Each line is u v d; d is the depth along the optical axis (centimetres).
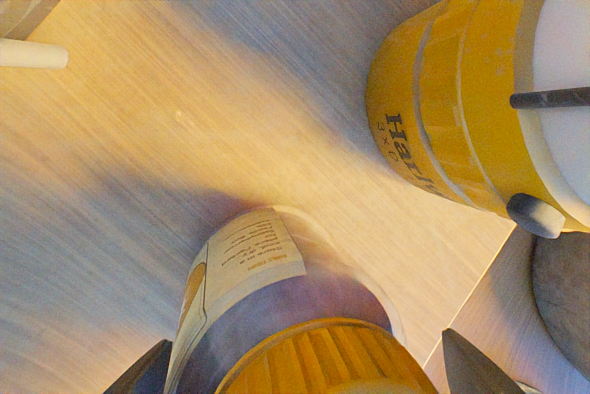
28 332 12.8
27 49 9.9
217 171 15.2
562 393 26.5
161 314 13.9
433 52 12.4
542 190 9.3
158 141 14.6
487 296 25.7
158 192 14.4
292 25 16.9
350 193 16.9
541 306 26.0
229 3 16.1
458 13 11.7
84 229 13.4
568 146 8.2
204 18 15.7
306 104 16.7
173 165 14.7
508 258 26.6
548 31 8.7
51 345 13.0
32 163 13.2
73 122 13.7
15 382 12.8
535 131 8.9
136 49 14.7
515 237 27.0
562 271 24.4
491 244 19.1
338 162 16.9
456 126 10.8
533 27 9.2
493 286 25.9
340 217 16.6
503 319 25.9
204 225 14.8
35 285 12.9
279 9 16.8
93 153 13.8
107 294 13.4
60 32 13.9
